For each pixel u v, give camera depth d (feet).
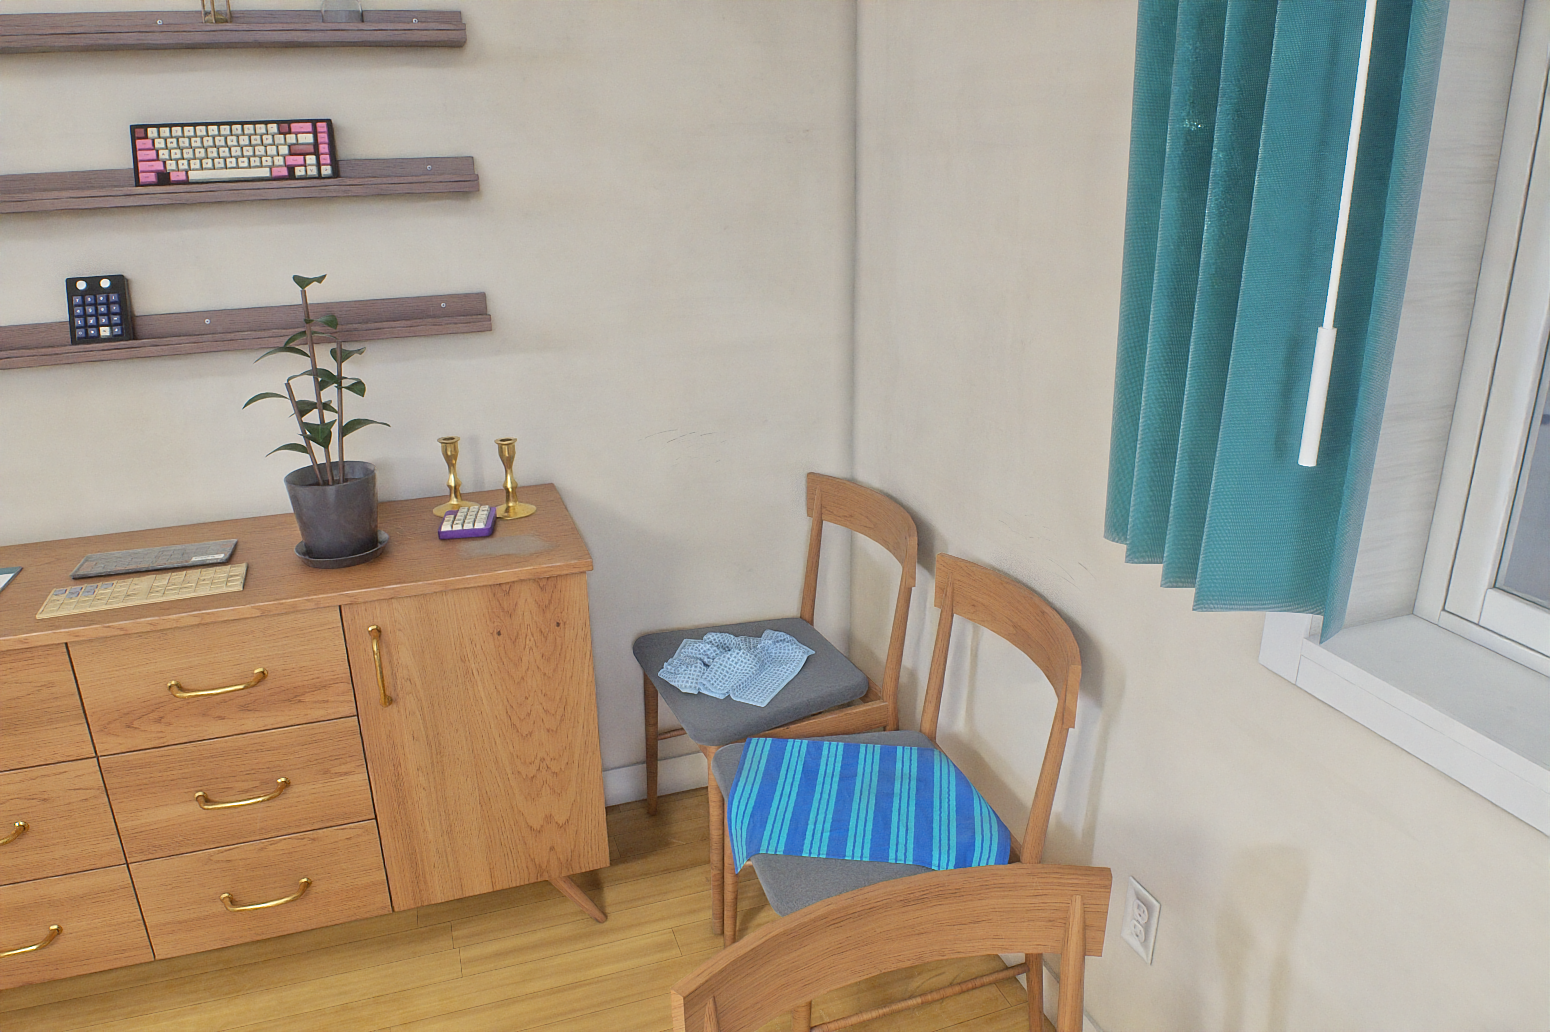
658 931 6.659
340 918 5.904
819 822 5.297
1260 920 4.229
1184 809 4.622
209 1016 5.934
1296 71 2.981
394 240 6.242
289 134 5.772
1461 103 3.299
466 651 5.667
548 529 6.155
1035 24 4.946
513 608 5.683
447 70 6.048
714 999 2.993
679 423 7.227
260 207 5.935
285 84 5.782
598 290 6.755
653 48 6.402
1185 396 3.547
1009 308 5.496
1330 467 3.393
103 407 5.969
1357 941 3.747
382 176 6.075
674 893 7.008
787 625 7.509
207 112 5.691
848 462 7.771
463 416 6.711
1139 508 3.929
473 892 6.148
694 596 7.682
